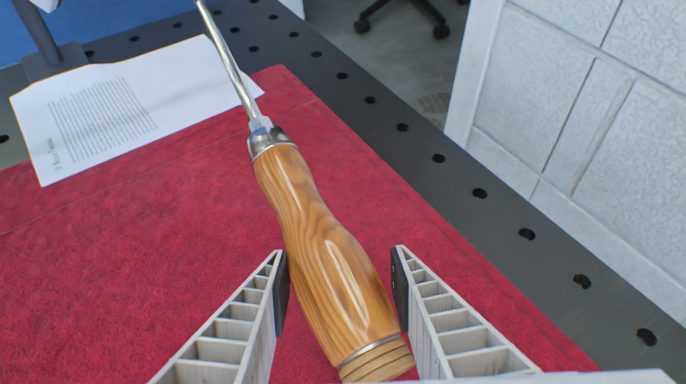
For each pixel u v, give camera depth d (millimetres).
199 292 316
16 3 430
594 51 572
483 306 308
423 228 351
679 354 291
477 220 361
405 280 150
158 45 527
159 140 416
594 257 338
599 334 300
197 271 326
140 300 312
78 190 377
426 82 1648
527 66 664
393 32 1870
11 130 432
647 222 610
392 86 1633
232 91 462
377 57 1752
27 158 407
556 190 724
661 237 603
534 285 323
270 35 540
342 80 482
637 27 514
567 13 576
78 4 1204
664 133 540
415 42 1821
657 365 286
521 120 718
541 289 321
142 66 498
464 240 343
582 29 569
